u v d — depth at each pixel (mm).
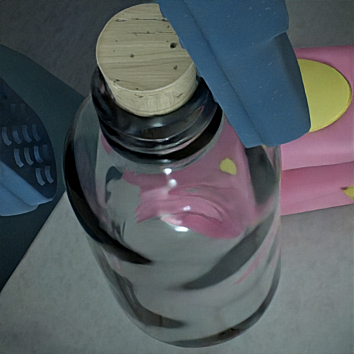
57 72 972
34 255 415
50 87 603
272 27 129
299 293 342
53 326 396
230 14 125
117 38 147
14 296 413
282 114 152
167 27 147
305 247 347
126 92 144
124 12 149
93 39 985
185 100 151
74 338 388
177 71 144
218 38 129
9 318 410
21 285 413
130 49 146
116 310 382
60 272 404
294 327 338
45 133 177
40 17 930
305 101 159
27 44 933
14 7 906
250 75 140
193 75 148
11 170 157
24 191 164
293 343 336
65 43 964
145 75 144
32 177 165
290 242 351
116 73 144
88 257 399
